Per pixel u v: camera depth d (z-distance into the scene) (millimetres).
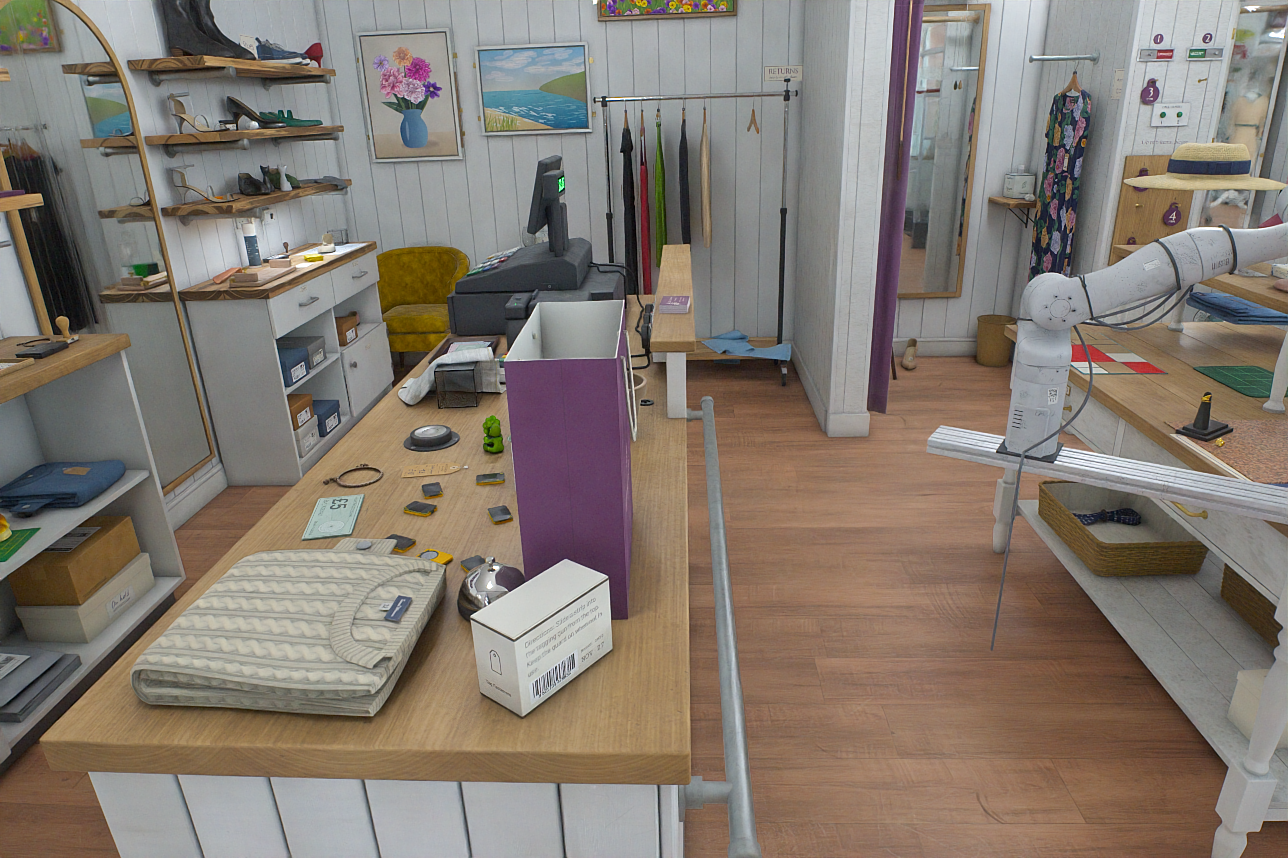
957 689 2141
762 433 3865
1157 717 2011
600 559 878
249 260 3619
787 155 4570
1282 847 1640
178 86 3194
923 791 1826
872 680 2188
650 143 4584
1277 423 1723
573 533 868
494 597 896
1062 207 3940
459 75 4500
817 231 4015
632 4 4298
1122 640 2304
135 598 2480
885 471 3423
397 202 4774
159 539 2569
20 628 2365
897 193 3478
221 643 798
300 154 4238
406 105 4542
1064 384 1486
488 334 2082
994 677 2180
